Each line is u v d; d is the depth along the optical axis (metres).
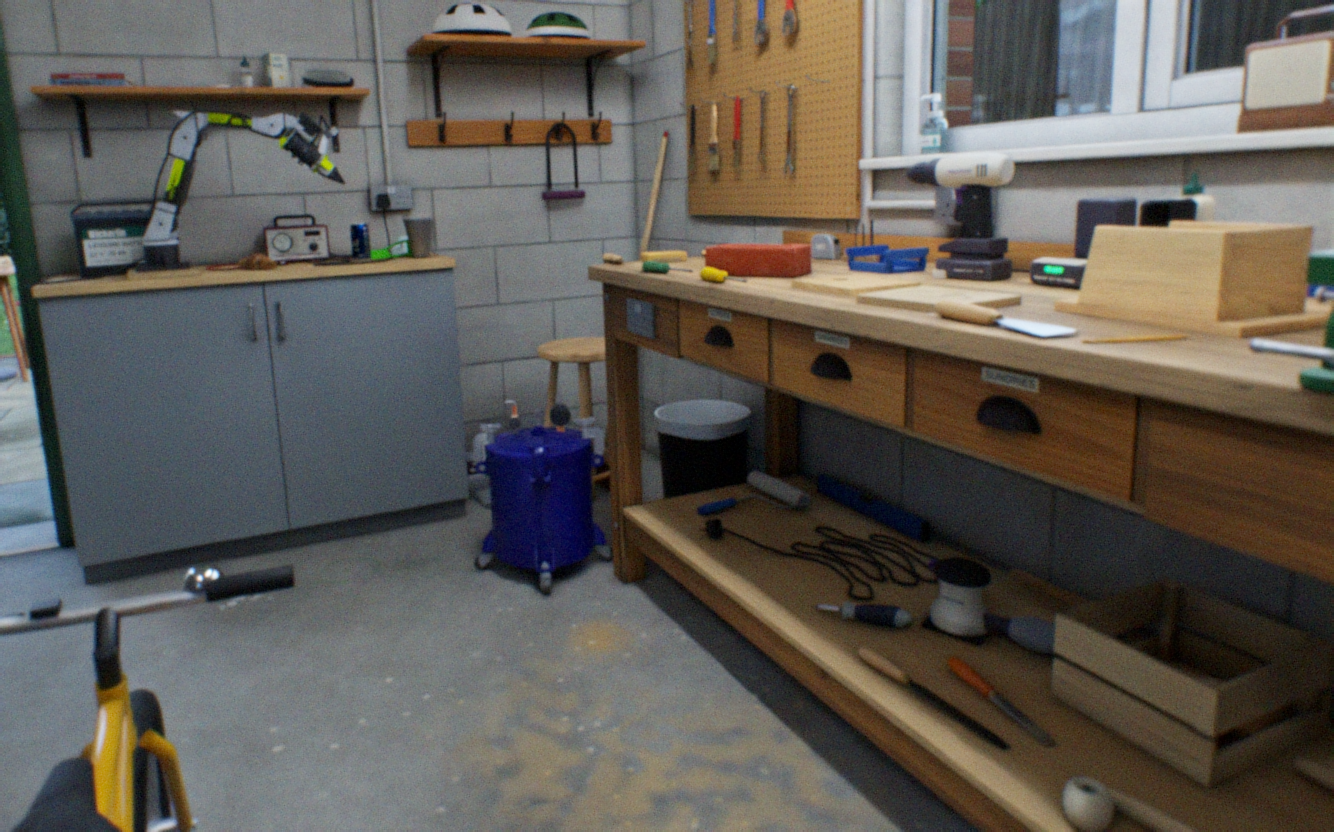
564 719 1.843
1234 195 1.445
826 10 2.303
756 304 1.618
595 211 3.476
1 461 3.913
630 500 2.425
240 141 2.931
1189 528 0.947
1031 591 1.844
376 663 2.095
